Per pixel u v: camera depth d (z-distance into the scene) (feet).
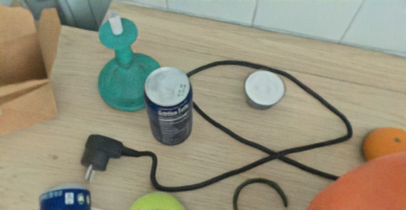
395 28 1.803
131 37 1.466
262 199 1.570
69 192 1.369
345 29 1.886
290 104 1.789
